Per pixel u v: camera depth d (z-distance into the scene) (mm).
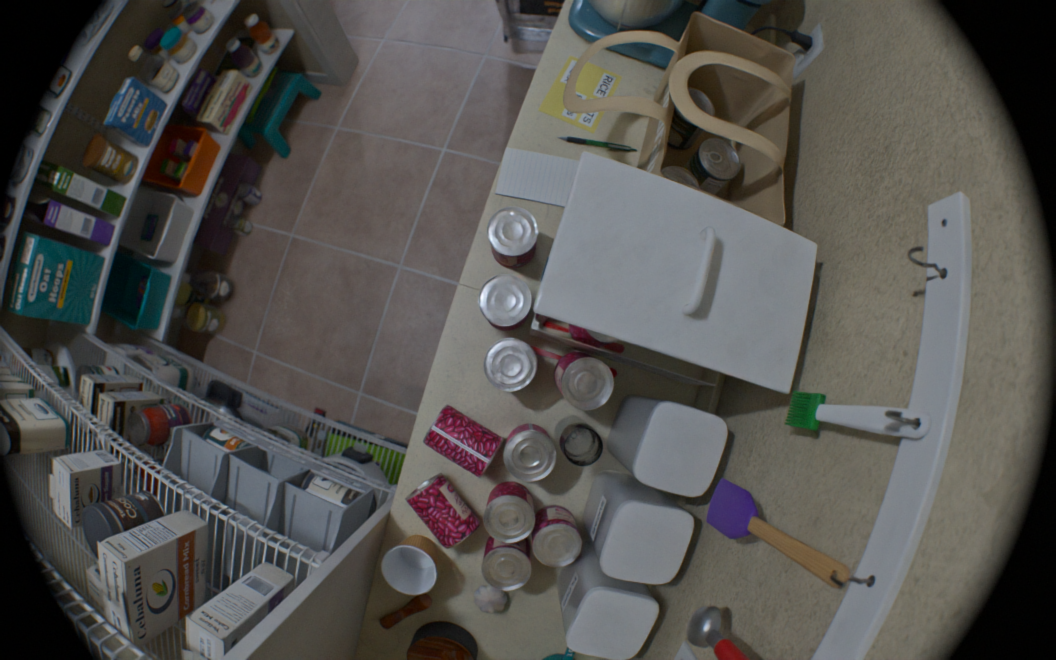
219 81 1216
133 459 511
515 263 775
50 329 924
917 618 194
